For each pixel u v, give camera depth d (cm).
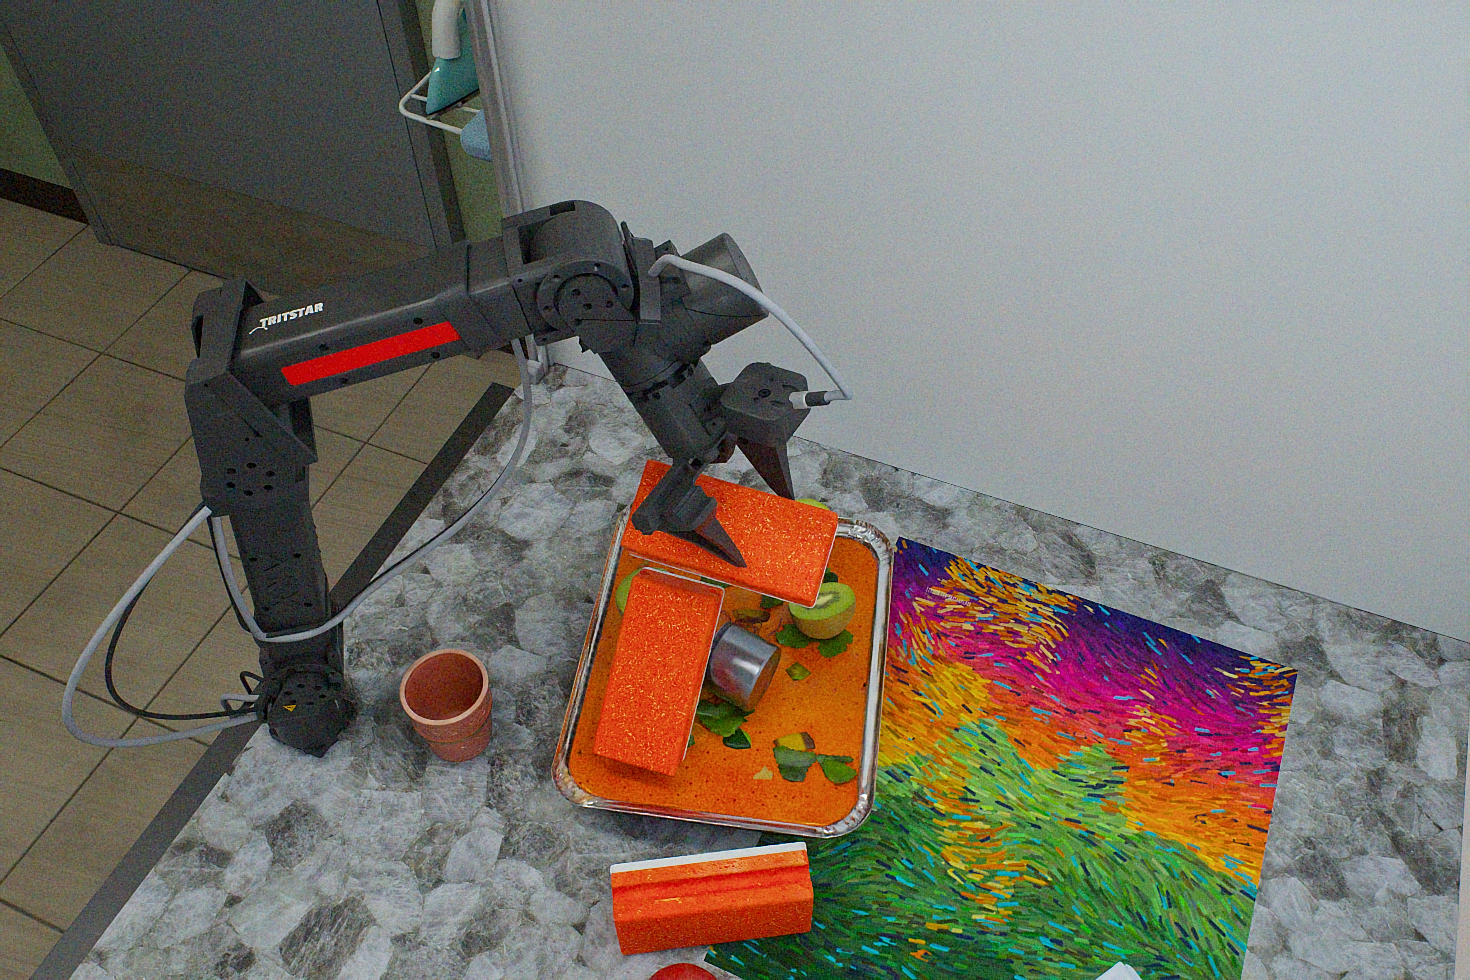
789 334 122.2
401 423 251.2
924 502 126.8
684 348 82.0
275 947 98.2
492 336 78.2
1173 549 122.0
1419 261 90.8
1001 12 90.1
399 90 215.9
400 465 244.0
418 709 106.4
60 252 287.5
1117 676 113.3
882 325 116.4
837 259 112.9
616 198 118.6
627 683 98.7
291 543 89.2
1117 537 123.6
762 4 97.5
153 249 282.6
